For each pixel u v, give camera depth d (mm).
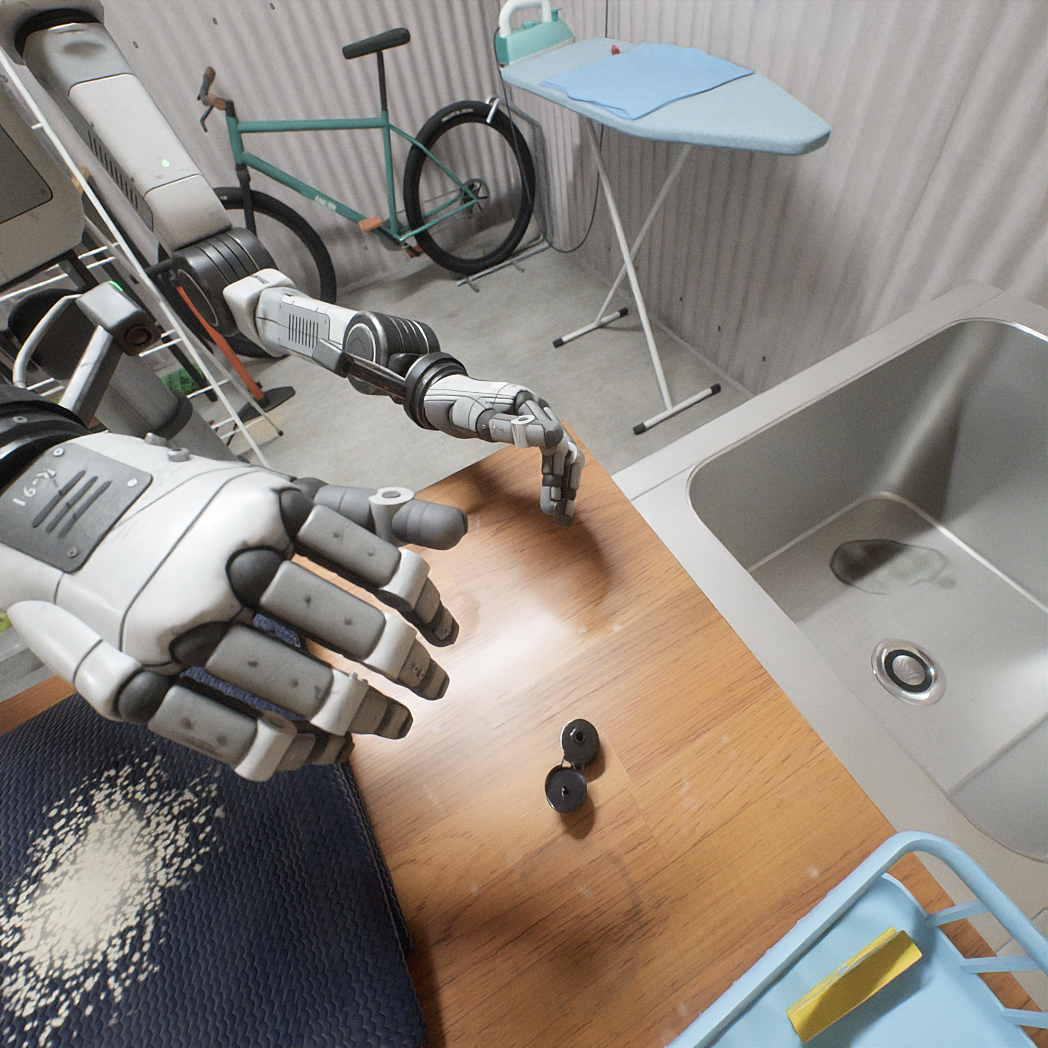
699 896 282
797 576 714
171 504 148
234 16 1888
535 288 2432
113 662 133
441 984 276
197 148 2070
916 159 1009
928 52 918
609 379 1949
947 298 600
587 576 414
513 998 268
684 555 446
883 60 986
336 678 151
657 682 355
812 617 676
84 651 135
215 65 1946
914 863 277
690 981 262
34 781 318
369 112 2260
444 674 198
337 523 160
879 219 1131
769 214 1382
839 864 281
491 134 2558
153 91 1904
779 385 555
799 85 1163
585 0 1686
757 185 1384
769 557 737
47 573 142
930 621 650
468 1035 263
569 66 1435
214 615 136
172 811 307
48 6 473
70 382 198
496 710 360
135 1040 256
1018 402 582
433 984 277
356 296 2655
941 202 997
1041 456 582
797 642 387
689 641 369
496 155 2630
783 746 320
